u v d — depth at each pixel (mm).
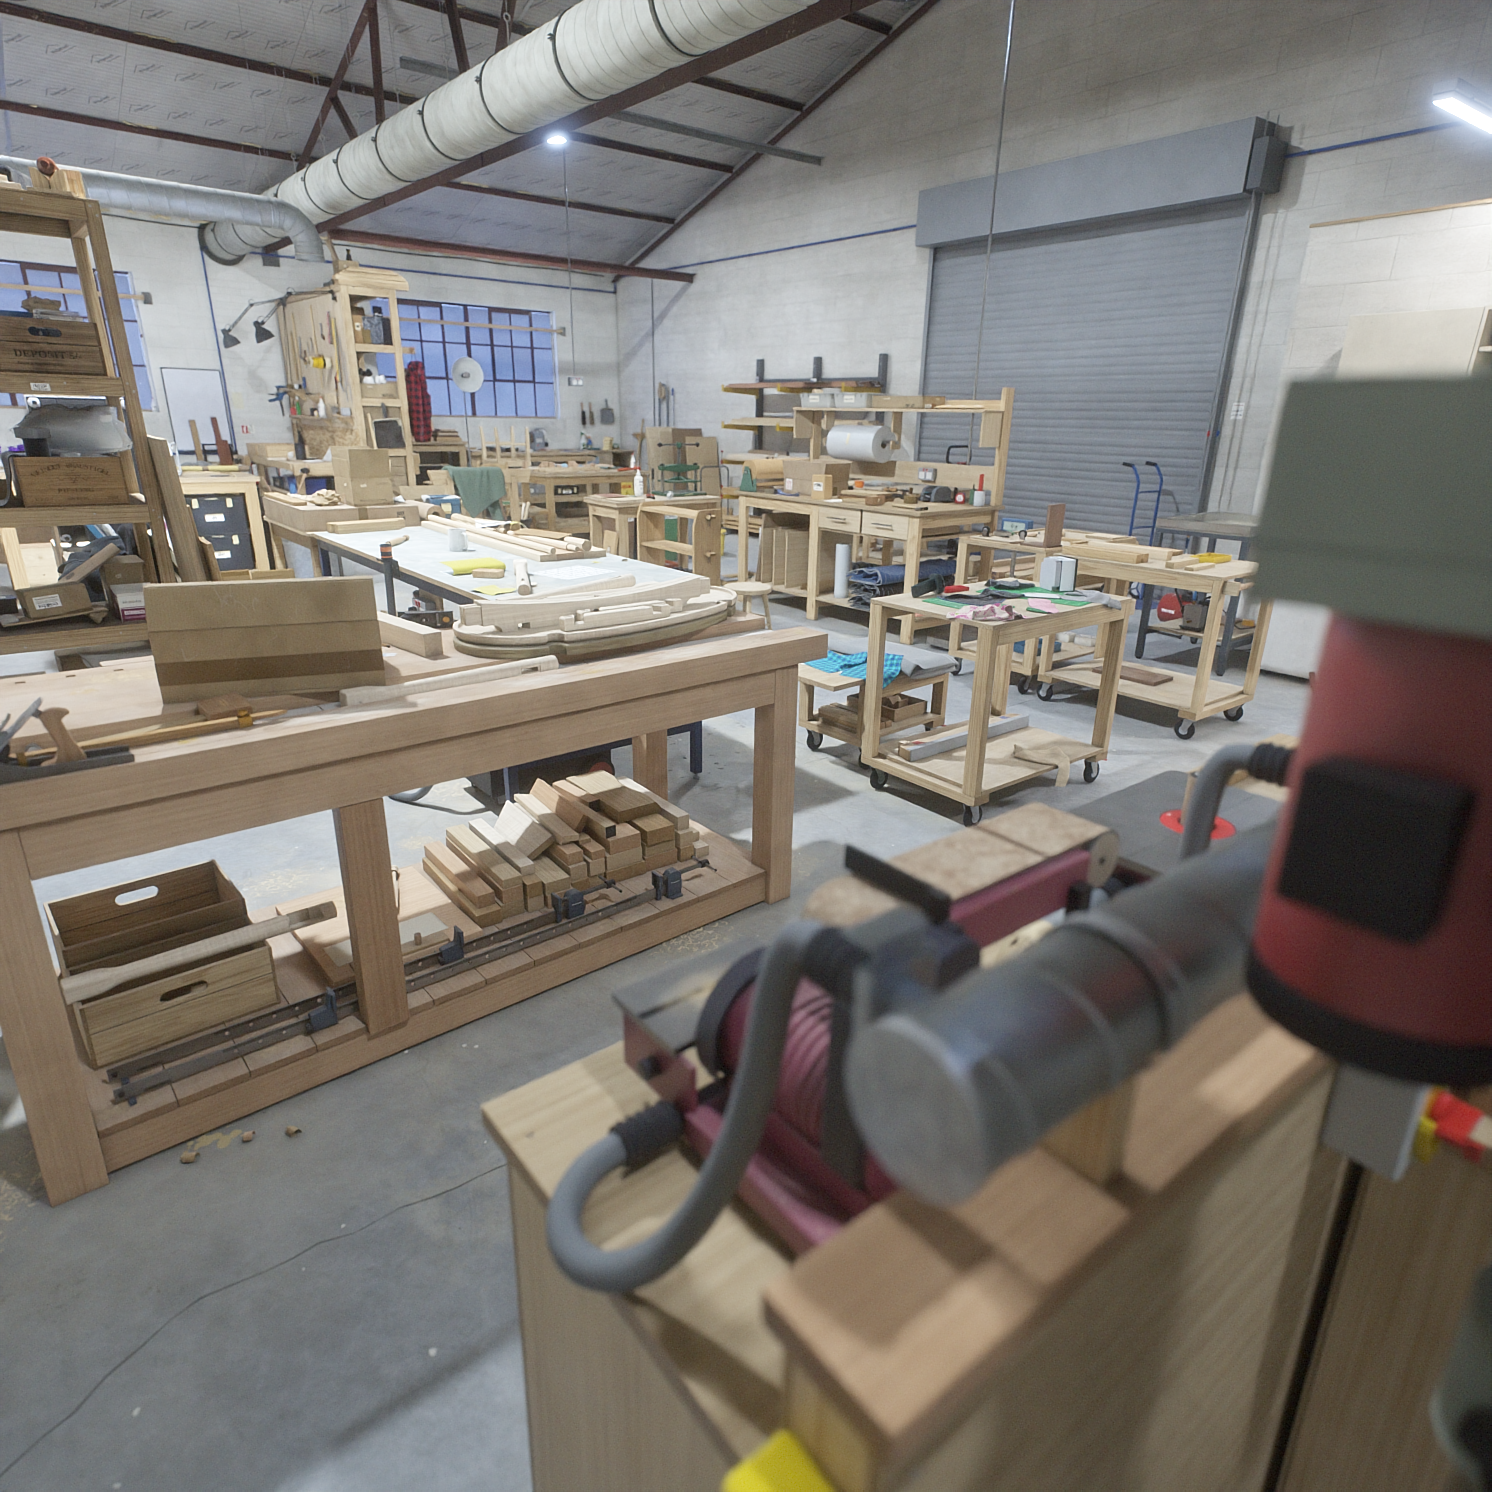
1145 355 8007
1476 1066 527
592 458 13998
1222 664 5839
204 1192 1935
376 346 9795
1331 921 542
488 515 13642
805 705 4370
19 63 7984
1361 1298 1102
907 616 6492
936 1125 529
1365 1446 1136
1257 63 7020
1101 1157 673
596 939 2649
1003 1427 644
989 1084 520
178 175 9815
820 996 975
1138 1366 796
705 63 4763
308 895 2842
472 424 13148
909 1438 529
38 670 5538
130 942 2274
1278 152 6907
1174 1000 619
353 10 7956
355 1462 1455
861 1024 635
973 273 9161
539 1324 1124
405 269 12071
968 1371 555
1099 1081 578
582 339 13808
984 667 3380
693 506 7607
